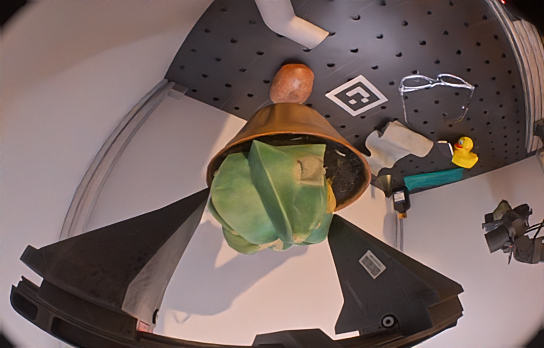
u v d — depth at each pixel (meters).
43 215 0.115
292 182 0.077
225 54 0.284
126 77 0.173
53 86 0.065
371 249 0.079
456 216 0.521
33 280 0.079
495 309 0.199
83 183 0.209
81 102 0.116
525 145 0.266
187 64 0.306
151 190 0.295
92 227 0.219
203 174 0.358
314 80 0.324
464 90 0.239
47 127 0.084
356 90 0.328
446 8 0.094
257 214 0.080
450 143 0.397
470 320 0.249
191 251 0.295
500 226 0.240
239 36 0.245
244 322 0.282
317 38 0.205
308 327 0.343
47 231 0.126
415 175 0.577
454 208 0.540
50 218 0.133
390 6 0.139
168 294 0.243
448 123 0.338
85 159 0.195
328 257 0.452
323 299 0.396
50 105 0.074
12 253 0.055
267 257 0.366
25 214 0.081
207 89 0.372
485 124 0.291
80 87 0.099
